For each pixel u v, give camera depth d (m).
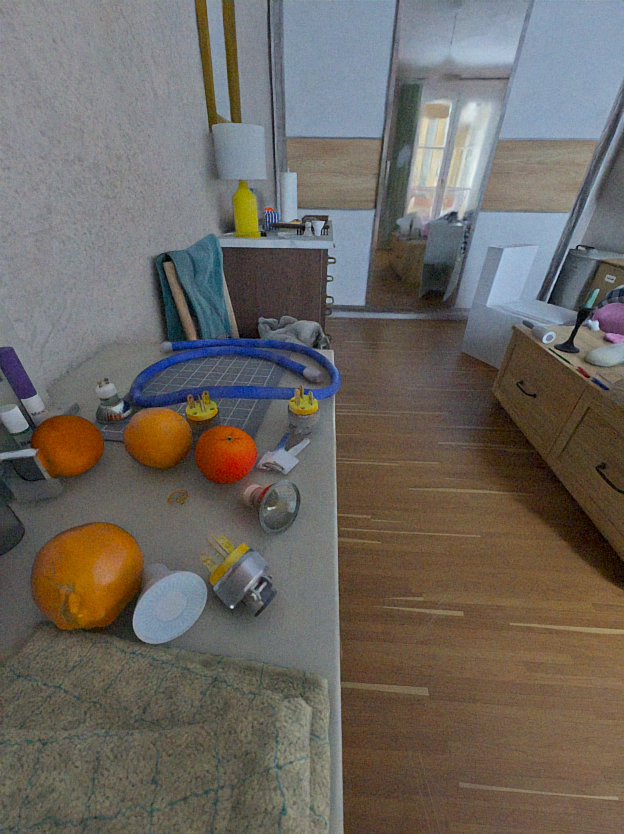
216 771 0.157
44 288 0.522
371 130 2.417
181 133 0.973
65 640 0.223
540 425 1.473
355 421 1.763
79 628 0.241
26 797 0.153
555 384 1.388
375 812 0.662
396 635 0.924
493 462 1.510
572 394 1.281
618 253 2.741
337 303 3.142
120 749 0.165
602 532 1.198
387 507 1.292
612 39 2.103
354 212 2.714
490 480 1.416
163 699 0.194
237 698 0.193
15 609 0.252
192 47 1.025
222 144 1.086
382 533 1.195
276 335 1.016
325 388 0.469
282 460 0.378
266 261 1.274
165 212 0.897
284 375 0.565
